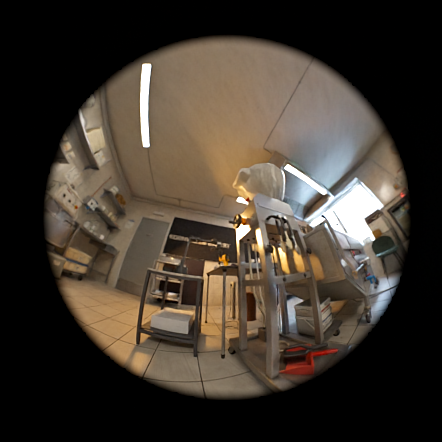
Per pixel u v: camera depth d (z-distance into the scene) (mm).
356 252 662
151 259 1992
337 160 1566
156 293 1339
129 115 954
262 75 680
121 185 2022
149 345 316
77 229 657
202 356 343
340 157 1482
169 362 229
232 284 1466
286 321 488
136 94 705
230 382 150
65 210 445
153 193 2648
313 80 533
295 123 1218
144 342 325
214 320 1059
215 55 457
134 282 1542
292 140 1488
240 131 1475
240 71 663
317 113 956
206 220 3192
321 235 550
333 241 473
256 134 1499
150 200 2874
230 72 682
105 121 789
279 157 1407
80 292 406
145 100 811
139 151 1596
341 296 450
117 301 781
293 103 947
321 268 485
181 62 486
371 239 1124
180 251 2357
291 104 969
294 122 1208
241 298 539
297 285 610
